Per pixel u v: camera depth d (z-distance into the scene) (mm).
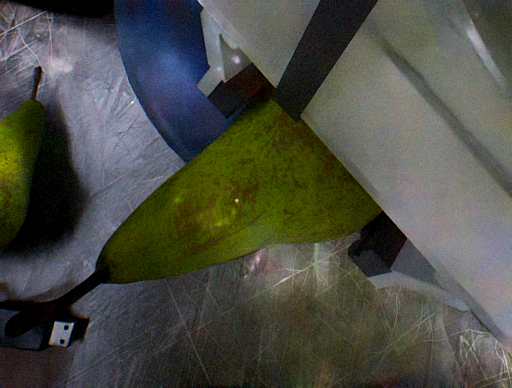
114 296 273
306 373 260
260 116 147
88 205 289
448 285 130
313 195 138
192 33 270
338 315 269
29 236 284
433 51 89
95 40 324
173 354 264
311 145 139
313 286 274
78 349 265
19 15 330
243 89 145
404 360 262
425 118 94
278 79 112
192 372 261
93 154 299
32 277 277
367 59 95
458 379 259
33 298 273
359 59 96
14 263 279
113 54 320
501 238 99
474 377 259
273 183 135
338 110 106
